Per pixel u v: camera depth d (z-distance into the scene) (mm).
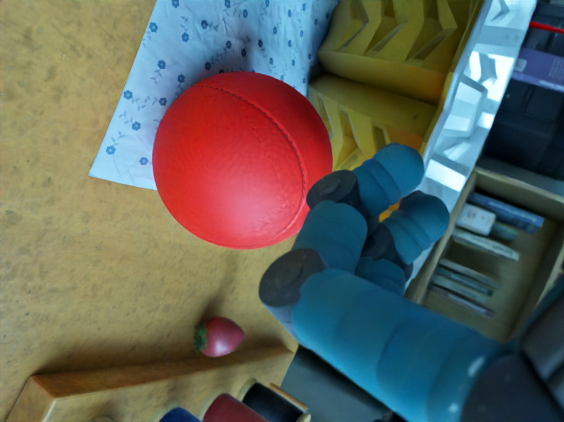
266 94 139
